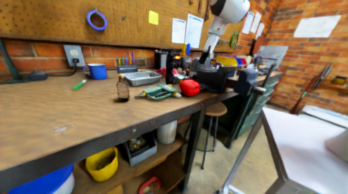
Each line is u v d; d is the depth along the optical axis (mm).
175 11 919
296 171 240
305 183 219
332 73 1808
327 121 1698
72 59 610
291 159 267
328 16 1738
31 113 294
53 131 243
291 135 349
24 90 414
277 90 2400
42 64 605
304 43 1980
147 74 693
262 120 472
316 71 1933
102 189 427
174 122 593
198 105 443
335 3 1670
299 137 343
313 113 1768
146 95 425
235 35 1602
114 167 469
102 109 336
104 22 659
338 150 289
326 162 267
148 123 314
